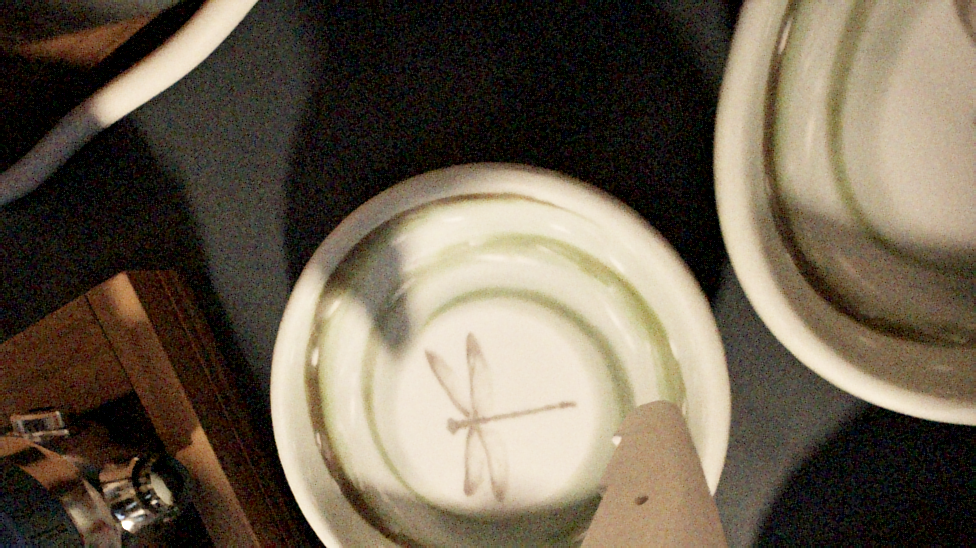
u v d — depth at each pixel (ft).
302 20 0.411
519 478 0.465
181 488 0.467
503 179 0.343
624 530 0.240
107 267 0.533
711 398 0.357
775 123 0.320
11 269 0.565
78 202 0.517
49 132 0.481
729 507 0.452
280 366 0.435
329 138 0.435
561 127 0.390
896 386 0.326
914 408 0.328
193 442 0.494
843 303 0.345
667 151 0.378
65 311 0.481
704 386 0.357
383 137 0.424
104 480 0.449
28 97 0.468
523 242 0.385
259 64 0.430
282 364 0.434
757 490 0.441
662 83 0.366
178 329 0.488
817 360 0.332
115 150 0.488
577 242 0.367
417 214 0.375
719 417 0.359
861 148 0.328
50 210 0.528
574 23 0.367
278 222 0.471
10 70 0.435
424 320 0.437
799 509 0.437
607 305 0.390
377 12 0.396
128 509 0.449
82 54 0.445
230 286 0.505
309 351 0.440
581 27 0.367
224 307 0.514
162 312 0.477
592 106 0.380
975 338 0.337
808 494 0.431
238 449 0.520
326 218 0.458
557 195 0.338
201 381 0.499
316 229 0.464
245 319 0.512
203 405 0.495
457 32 0.387
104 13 0.177
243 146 0.456
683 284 0.337
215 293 0.511
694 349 0.352
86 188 0.509
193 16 0.416
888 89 0.317
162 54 0.429
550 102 0.386
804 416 0.413
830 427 0.410
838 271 0.345
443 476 0.484
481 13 0.379
